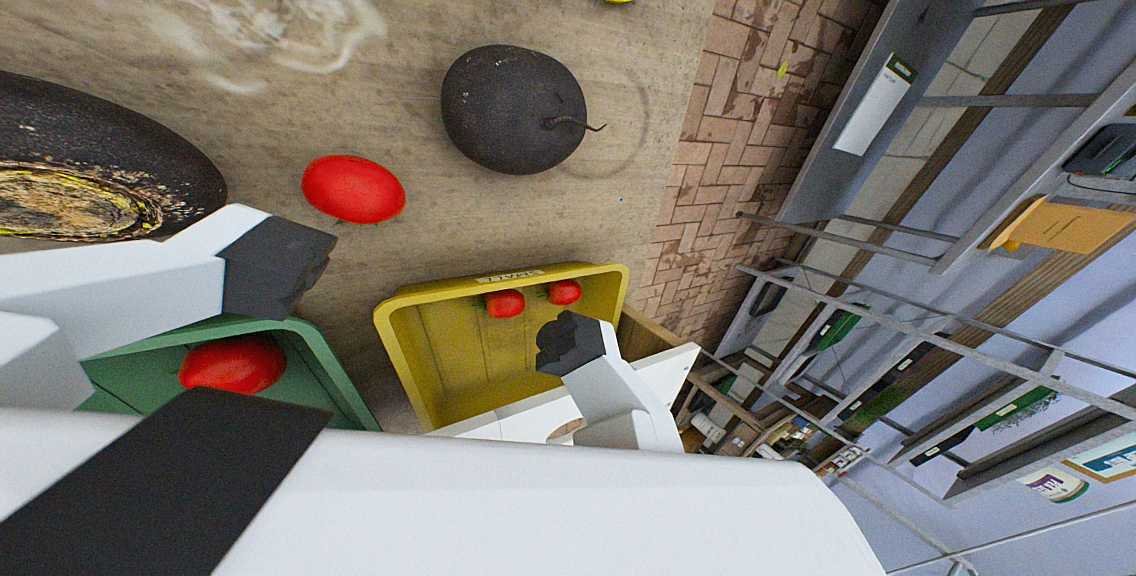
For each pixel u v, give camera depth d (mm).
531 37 215
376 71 190
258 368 219
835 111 1308
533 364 439
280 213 209
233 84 167
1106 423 1195
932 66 1420
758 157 1581
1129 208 1236
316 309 257
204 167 150
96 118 119
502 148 202
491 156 208
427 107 212
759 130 1471
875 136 1553
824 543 65
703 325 2490
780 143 1598
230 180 188
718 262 2018
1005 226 1100
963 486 1592
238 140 180
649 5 238
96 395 220
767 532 58
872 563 69
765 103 1388
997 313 1591
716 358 2530
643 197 351
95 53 143
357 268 253
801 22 1221
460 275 301
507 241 303
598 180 310
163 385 237
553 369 88
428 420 321
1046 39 1273
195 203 154
